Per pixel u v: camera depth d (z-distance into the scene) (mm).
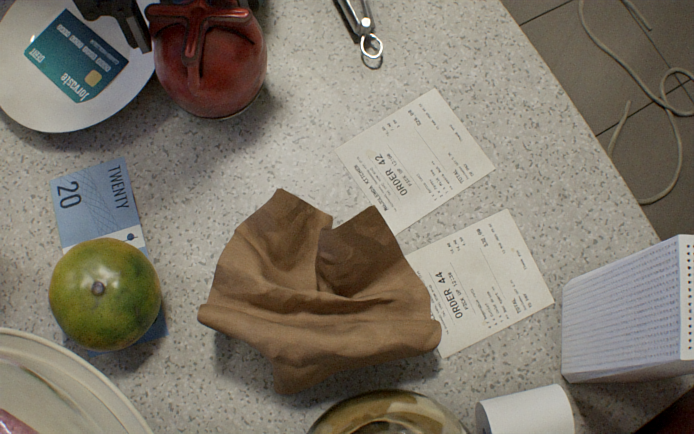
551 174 557
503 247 542
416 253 540
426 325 482
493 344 525
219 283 490
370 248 500
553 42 1580
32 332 520
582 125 568
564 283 537
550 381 519
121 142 558
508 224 546
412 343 475
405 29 585
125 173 551
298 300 486
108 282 467
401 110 567
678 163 1508
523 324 529
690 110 1549
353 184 553
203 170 553
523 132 565
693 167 1515
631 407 514
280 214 505
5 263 533
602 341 448
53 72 562
